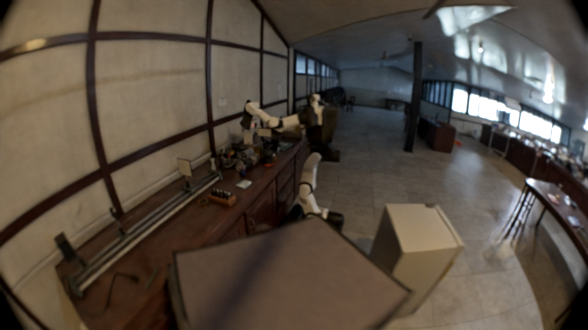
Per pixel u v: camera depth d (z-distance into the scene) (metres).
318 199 2.960
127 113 1.078
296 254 0.706
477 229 1.965
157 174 1.421
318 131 1.724
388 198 2.936
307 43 3.733
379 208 2.706
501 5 0.928
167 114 1.451
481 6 1.190
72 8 0.405
